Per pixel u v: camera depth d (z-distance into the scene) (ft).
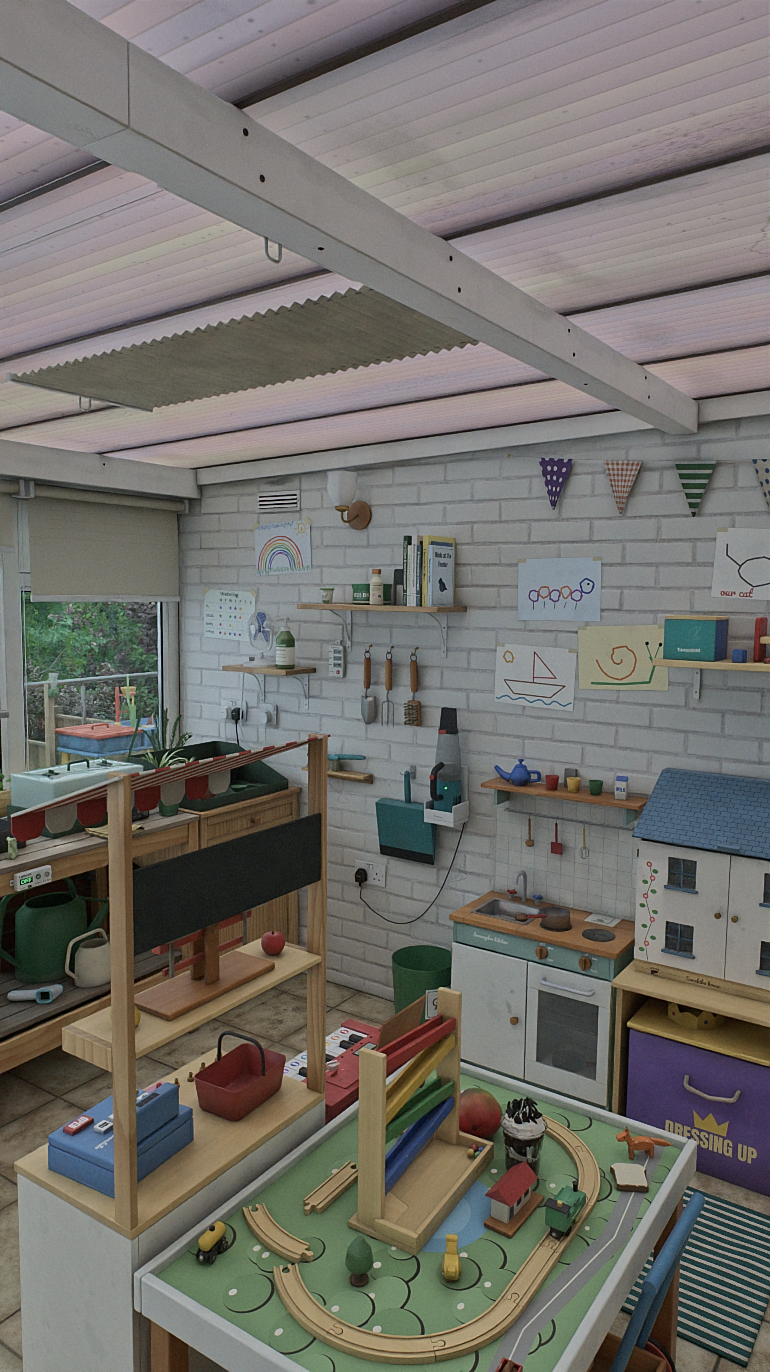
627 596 9.732
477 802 10.943
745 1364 6.301
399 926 11.710
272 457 12.153
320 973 6.223
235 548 12.799
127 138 3.283
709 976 8.519
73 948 10.416
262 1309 4.736
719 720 9.297
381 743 11.659
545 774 10.416
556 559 10.139
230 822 11.395
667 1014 8.846
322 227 4.112
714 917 8.422
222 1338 4.540
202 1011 5.366
